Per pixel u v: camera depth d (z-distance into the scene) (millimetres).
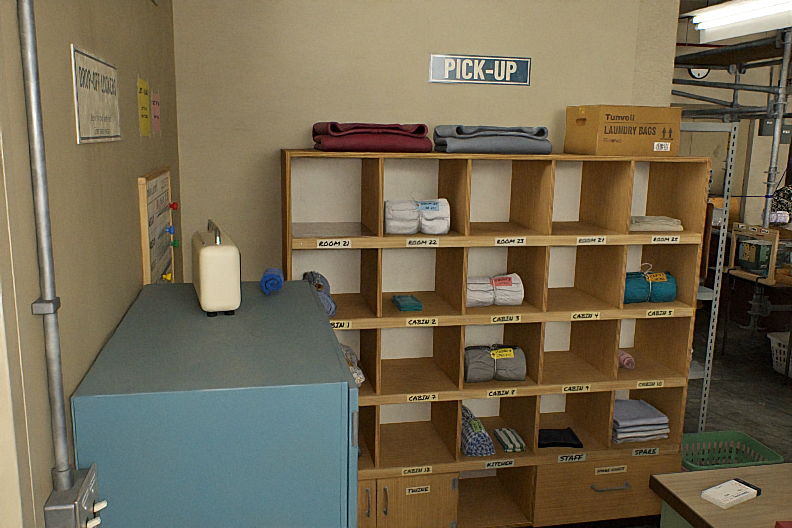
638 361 3219
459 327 2795
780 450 4005
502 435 3070
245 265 2982
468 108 3049
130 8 1732
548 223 2759
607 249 2984
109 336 1394
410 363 3126
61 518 934
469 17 2973
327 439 1145
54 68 1037
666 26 3163
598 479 3017
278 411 1119
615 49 3135
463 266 2724
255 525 1149
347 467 1163
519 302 2894
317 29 2855
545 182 2774
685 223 3002
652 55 3176
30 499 847
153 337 1352
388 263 3093
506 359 2902
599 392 3078
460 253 2759
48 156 996
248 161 2901
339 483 1165
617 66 3152
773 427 4322
